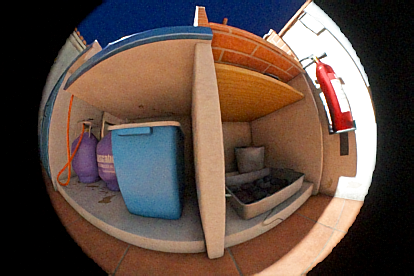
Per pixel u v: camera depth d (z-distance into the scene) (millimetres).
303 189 231
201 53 158
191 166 721
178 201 233
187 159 723
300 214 159
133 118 650
